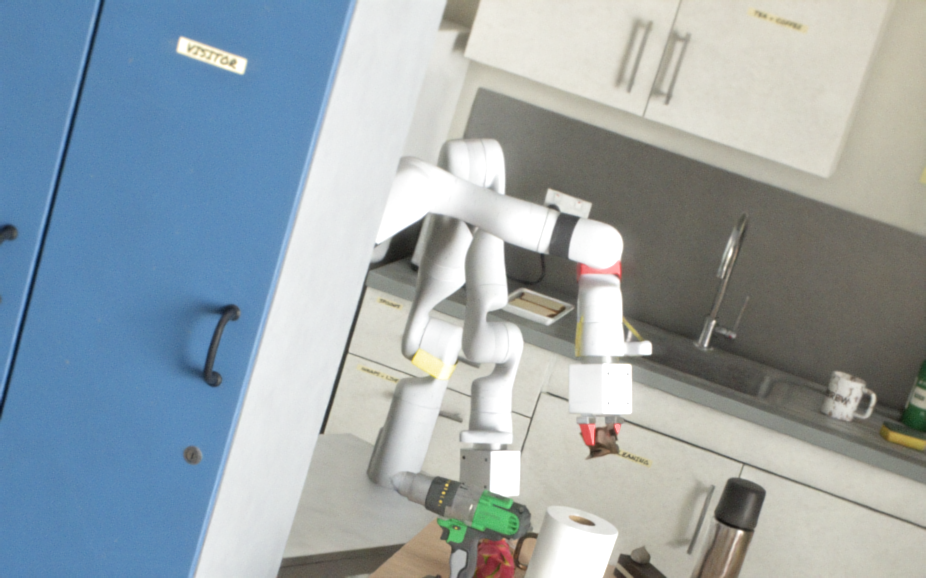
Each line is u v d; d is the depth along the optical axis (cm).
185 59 260.7
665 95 490.1
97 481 275.9
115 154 265.5
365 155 284.3
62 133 266.4
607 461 483.6
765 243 521.1
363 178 287.5
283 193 261.7
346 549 358.7
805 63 481.5
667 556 485.3
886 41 505.2
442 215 369.4
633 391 480.4
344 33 255.9
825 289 520.3
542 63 494.9
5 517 280.0
